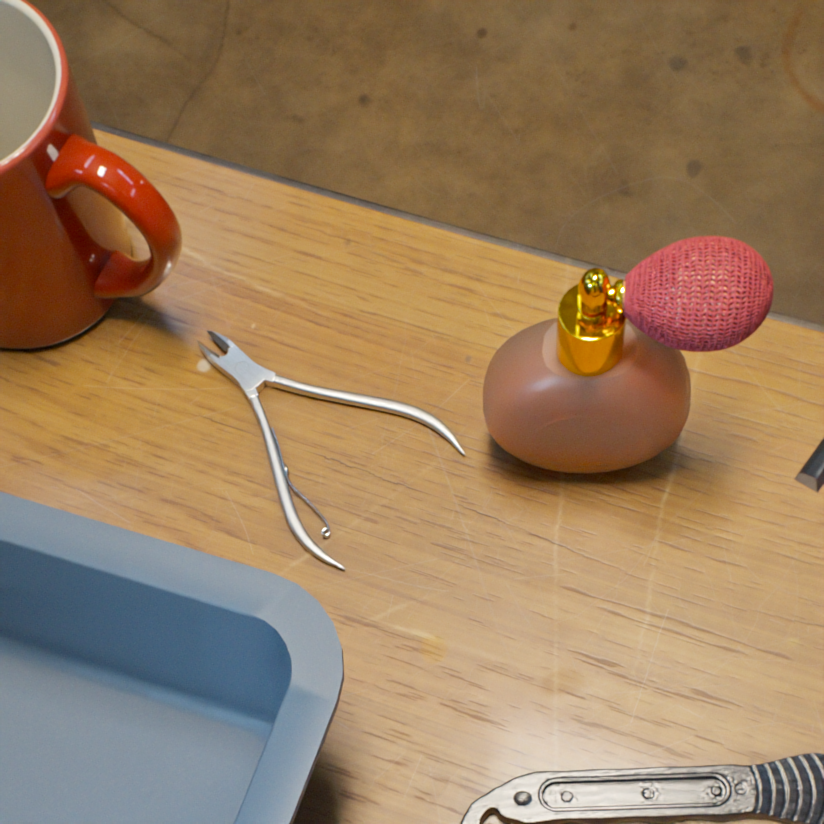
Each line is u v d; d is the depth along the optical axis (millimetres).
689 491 546
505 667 530
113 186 510
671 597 533
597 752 517
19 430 580
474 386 568
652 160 1475
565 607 536
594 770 509
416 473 558
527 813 507
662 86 1500
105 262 571
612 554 541
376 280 587
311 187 603
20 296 556
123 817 521
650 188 1465
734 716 517
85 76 1570
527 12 1544
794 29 1506
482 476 555
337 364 576
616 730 519
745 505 542
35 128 581
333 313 584
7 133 585
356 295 585
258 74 1551
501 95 1515
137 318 591
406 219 595
